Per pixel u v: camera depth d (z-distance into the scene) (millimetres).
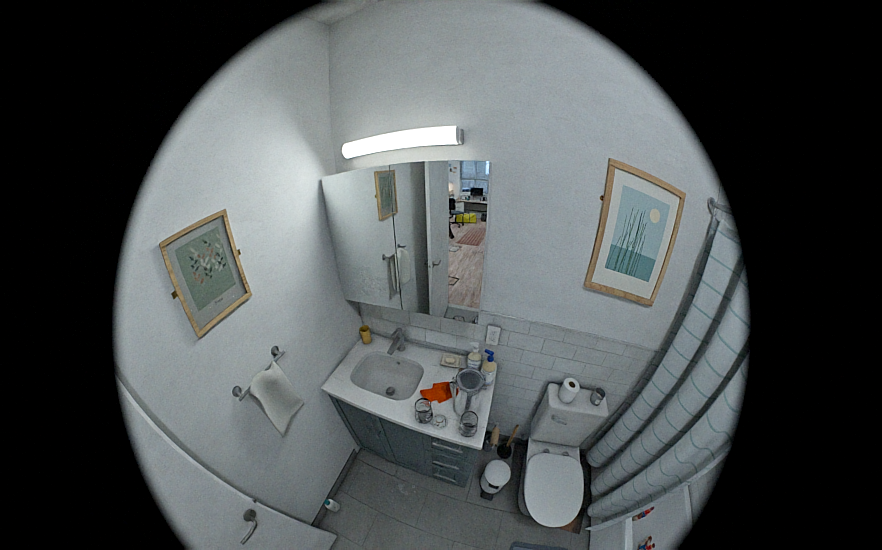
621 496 703
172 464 255
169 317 361
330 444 1312
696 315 481
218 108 283
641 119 358
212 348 538
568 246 795
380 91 654
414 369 1363
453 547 1101
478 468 1562
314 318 1064
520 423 1527
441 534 1179
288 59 396
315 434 1160
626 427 904
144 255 238
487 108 602
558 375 1165
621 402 1082
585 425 1060
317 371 1140
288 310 888
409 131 675
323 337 1154
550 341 1069
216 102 262
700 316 462
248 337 696
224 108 304
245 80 306
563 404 1062
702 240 439
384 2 334
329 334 1200
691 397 454
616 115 409
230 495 439
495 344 1187
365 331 1379
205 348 509
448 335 1295
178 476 265
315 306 1057
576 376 1120
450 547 1102
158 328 322
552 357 1116
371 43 498
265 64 329
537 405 1360
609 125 449
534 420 1321
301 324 981
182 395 412
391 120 732
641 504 601
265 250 705
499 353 1235
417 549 1096
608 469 948
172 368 378
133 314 227
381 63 564
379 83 630
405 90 633
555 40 319
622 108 377
